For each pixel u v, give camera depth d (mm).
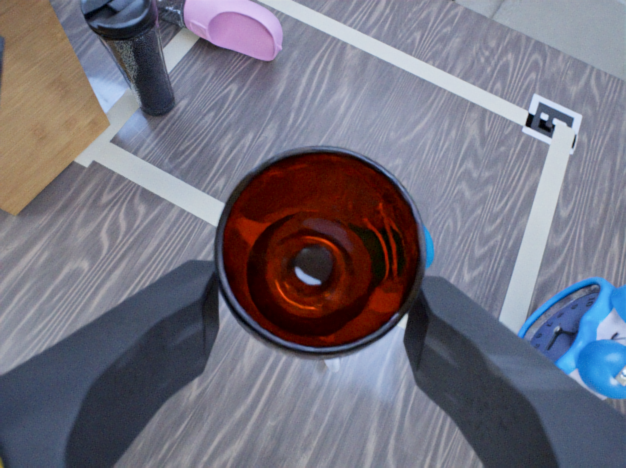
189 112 503
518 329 448
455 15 625
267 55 543
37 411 66
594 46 843
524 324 439
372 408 401
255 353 407
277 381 400
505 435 83
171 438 371
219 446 373
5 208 409
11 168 387
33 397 68
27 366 74
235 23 546
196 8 494
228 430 379
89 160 463
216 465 367
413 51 586
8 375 72
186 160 478
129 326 88
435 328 102
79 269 417
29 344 386
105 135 477
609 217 519
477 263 473
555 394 78
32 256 416
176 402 382
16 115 359
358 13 602
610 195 532
